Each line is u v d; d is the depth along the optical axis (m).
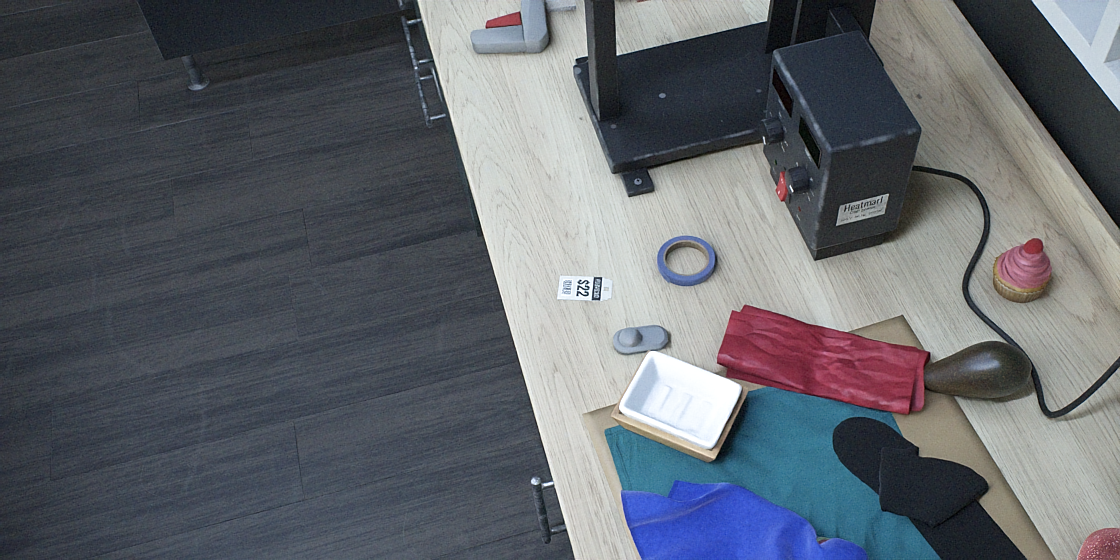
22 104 2.859
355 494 2.165
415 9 2.720
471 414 2.254
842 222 1.360
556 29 1.713
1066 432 1.268
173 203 2.634
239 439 2.251
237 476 2.202
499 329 2.372
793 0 1.545
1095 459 1.247
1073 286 1.384
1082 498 1.221
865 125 1.274
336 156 2.694
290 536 2.121
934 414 1.290
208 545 2.120
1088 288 1.381
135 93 2.860
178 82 2.876
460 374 2.311
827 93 1.307
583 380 1.343
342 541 2.109
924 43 1.649
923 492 1.220
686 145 1.514
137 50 2.956
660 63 1.610
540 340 1.380
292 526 2.133
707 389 1.286
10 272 2.538
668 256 1.446
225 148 2.729
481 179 1.542
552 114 1.607
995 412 1.288
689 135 1.524
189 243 2.559
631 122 1.545
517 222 1.493
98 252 2.558
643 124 1.541
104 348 2.400
